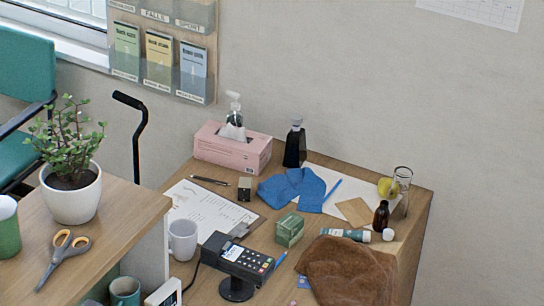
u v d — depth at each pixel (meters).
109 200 2.114
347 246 2.448
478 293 2.902
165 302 2.127
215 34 2.862
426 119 2.661
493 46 2.441
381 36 2.592
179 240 2.381
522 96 2.475
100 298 2.286
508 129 2.547
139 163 3.364
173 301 2.158
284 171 2.822
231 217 2.610
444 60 2.534
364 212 2.660
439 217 2.822
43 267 1.910
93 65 3.159
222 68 2.937
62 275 1.893
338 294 2.362
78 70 3.267
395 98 2.676
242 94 2.953
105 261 1.936
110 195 2.130
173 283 2.145
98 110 3.324
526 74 2.436
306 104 2.847
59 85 3.357
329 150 2.897
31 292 1.846
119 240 1.996
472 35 2.454
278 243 2.530
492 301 2.891
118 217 2.063
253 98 2.939
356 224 2.611
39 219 2.042
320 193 2.730
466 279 2.896
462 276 2.898
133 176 3.418
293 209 2.663
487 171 2.652
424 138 2.699
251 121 2.993
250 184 2.674
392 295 2.498
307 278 2.406
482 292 2.892
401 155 2.771
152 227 2.186
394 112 2.703
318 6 2.642
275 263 2.299
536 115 2.484
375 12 2.561
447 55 2.521
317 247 2.462
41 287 1.859
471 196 2.724
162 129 3.214
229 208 2.645
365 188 2.767
